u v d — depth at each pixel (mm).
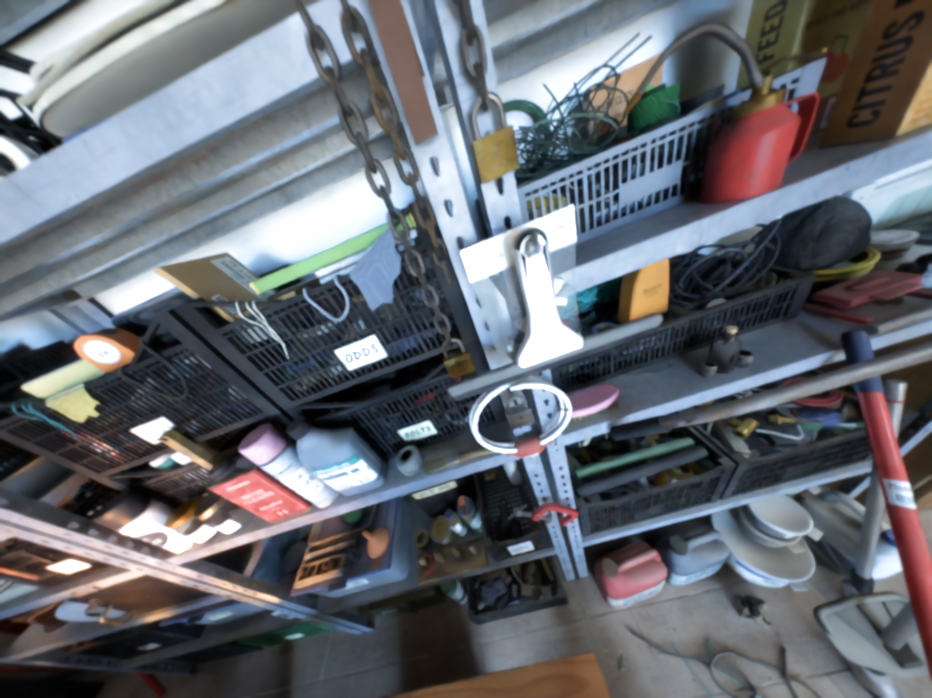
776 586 803
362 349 425
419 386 480
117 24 188
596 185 372
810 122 280
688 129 310
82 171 213
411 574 896
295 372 440
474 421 391
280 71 194
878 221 728
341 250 373
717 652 763
